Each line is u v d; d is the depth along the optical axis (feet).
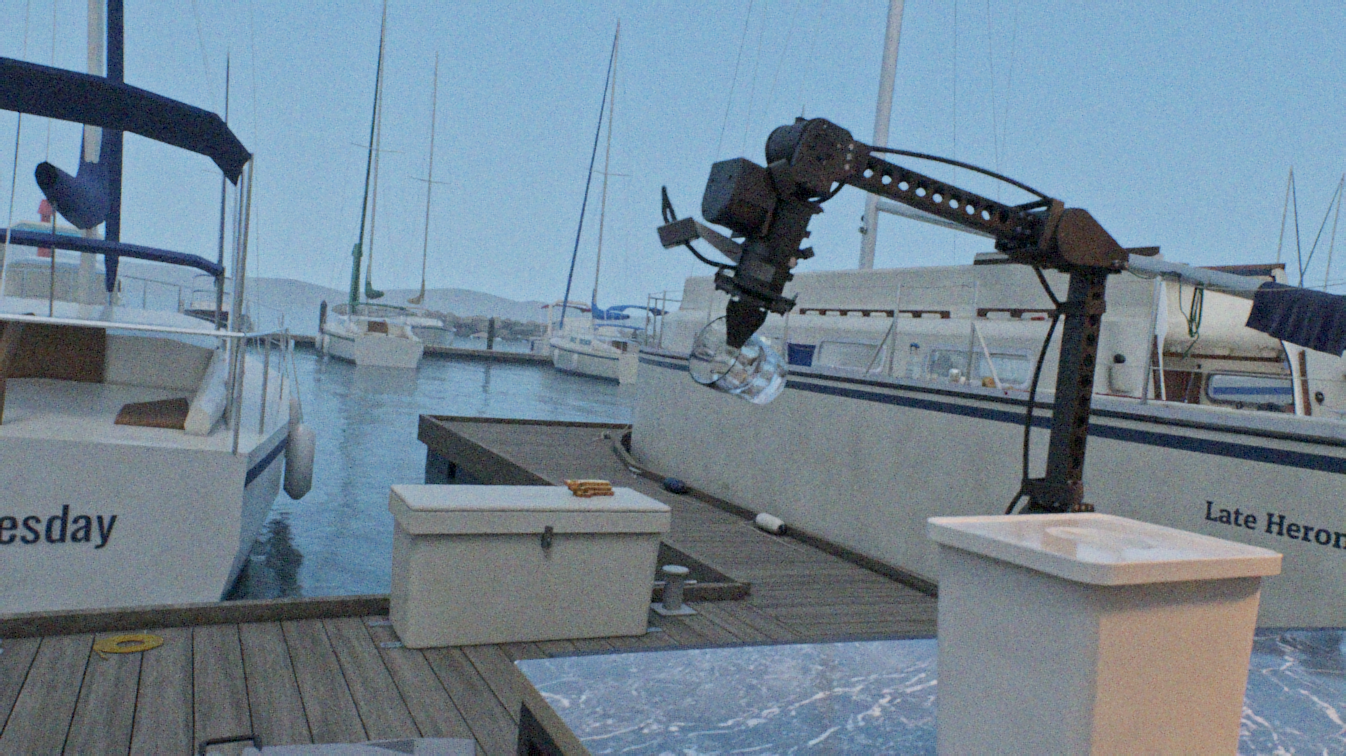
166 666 11.822
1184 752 3.002
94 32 32.037
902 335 22.784
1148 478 15.196
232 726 10.306
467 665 12.433
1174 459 14.864
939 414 19.296
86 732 10.053
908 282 26.481
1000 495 17.768
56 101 20.564
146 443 17.418
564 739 3.257
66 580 16.931
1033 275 22.648
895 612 16.845
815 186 3.597
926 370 21.871
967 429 18.594
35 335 23.745
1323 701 4.403
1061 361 4.546
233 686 11.327
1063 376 4.531
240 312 19.260
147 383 24.755
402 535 13.306
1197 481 14.560
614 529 13.762
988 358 18.497
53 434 17.121
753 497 25.327
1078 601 2.729
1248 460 13.987
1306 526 13.347
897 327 23.083
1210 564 2.922
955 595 3.052
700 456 28.084
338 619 13.885
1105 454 15.882
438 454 38.689
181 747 9.803
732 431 26.524
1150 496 15.151
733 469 26.343
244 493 17.977
